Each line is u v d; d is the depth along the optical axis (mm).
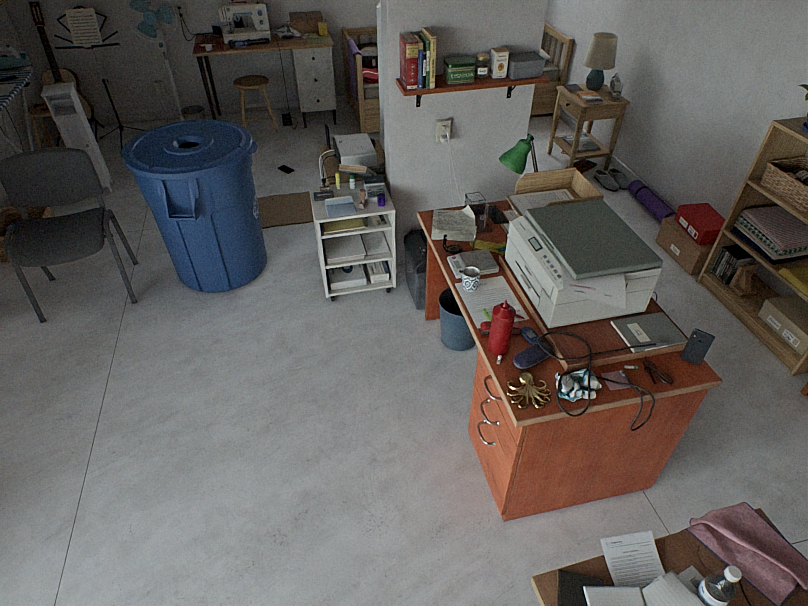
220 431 2594
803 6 2778
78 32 4328
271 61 5262
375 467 2441
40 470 2447
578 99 4164
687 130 3693
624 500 2314
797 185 2660
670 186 3942
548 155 4724
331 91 5012
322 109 5101
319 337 3065
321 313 3216
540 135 5028
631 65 4163
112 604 2024
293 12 4994
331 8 5078
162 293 3366
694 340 1858
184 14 4816
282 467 2445
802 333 2780
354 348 2998
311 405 2705
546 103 5236
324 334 3083
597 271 1868
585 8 4644
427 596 2033
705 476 2396
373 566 2116
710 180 3560
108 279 3475
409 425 2610
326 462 2462
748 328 3086
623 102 4110
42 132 4834
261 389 2785
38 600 2038
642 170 4226
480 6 2546
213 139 3051
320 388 2787
